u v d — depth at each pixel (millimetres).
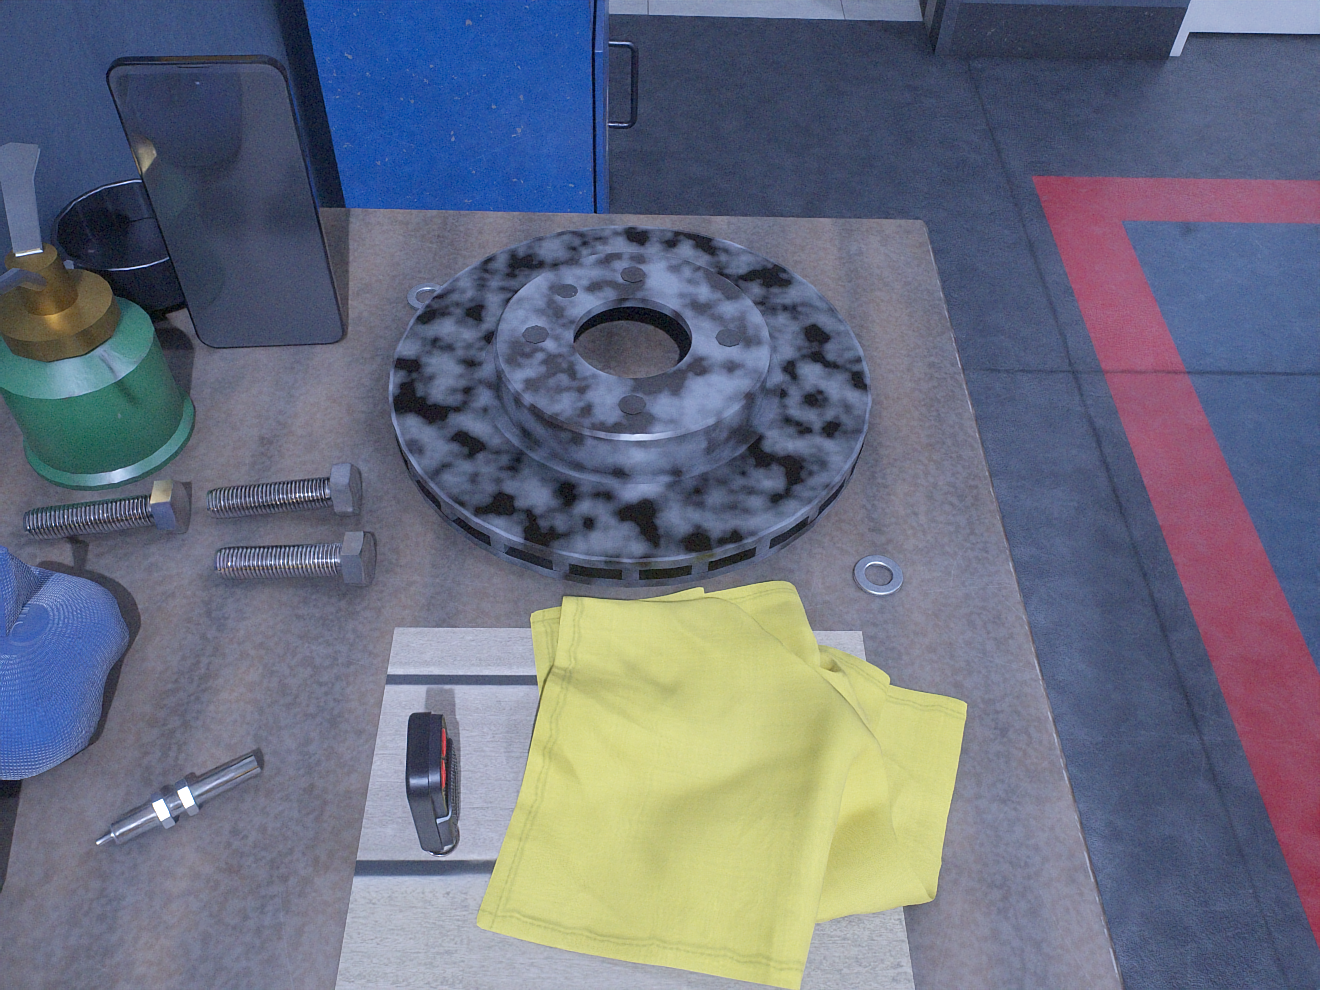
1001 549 588
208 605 550
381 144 1313
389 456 614
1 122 681
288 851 474
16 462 603
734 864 455
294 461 610
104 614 507
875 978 449
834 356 646
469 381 624
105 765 496
